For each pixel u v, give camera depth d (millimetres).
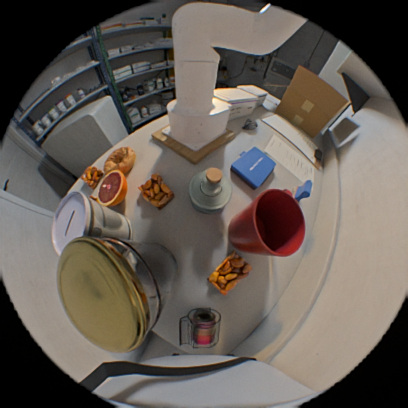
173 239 184
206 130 210
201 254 181
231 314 150
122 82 796
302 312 99
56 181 641
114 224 128
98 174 193
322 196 246
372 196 87
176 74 108
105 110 499
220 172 144
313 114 299
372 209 82
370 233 74
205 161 241
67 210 79
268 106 437
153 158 232
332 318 59
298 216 122
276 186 242
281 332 96
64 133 357
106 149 721
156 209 197
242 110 303
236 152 261
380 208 63
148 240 178
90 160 746
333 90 129
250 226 111
